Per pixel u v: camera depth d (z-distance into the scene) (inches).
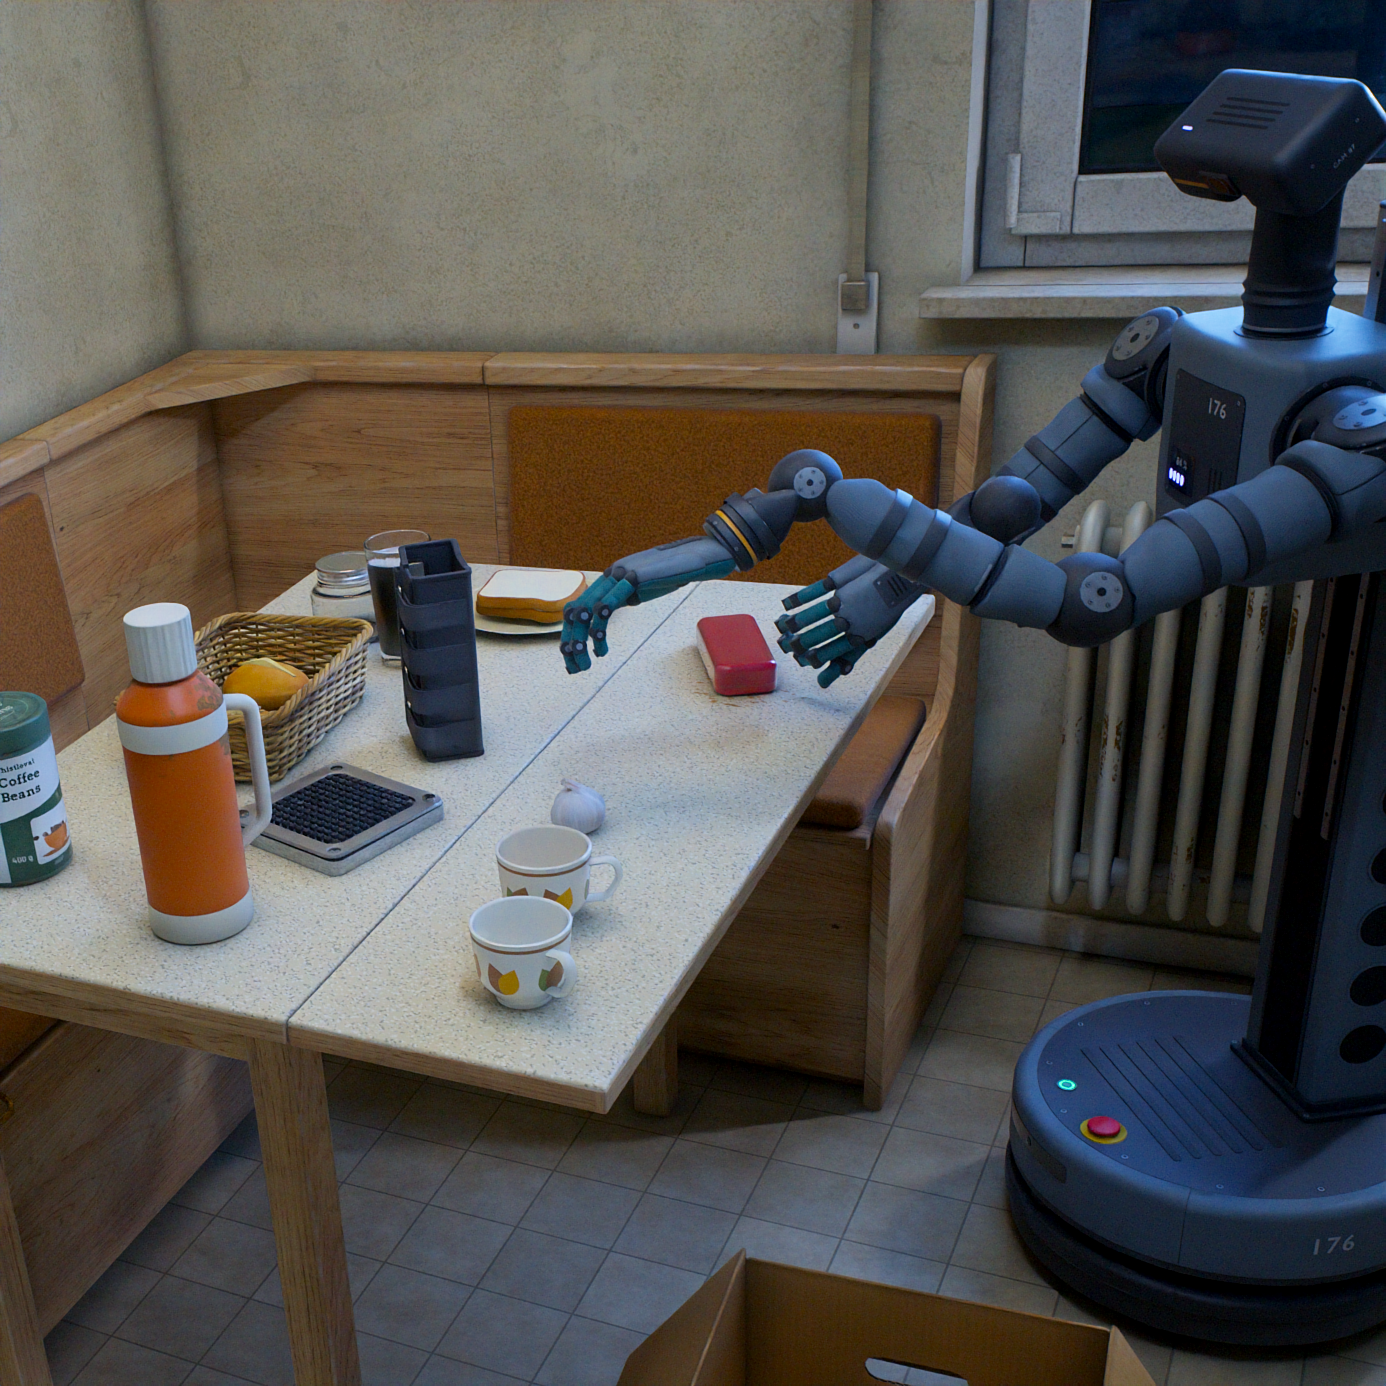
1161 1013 89.43
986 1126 97.15
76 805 75.61
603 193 104.47
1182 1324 80.64
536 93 103.80
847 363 99.18
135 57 113.13
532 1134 101.24
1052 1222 84.55
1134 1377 65.11
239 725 73.23
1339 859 76.41
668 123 100.99
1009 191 96.41
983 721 107.36
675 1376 67.89
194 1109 98.89
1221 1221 77.28
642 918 62.42
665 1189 95.80
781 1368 73.20
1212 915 100.04
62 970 64.01
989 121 96.74
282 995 60.85
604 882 64.87
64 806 70.58
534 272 108.57
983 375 95.00
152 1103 95.18
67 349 111.48
